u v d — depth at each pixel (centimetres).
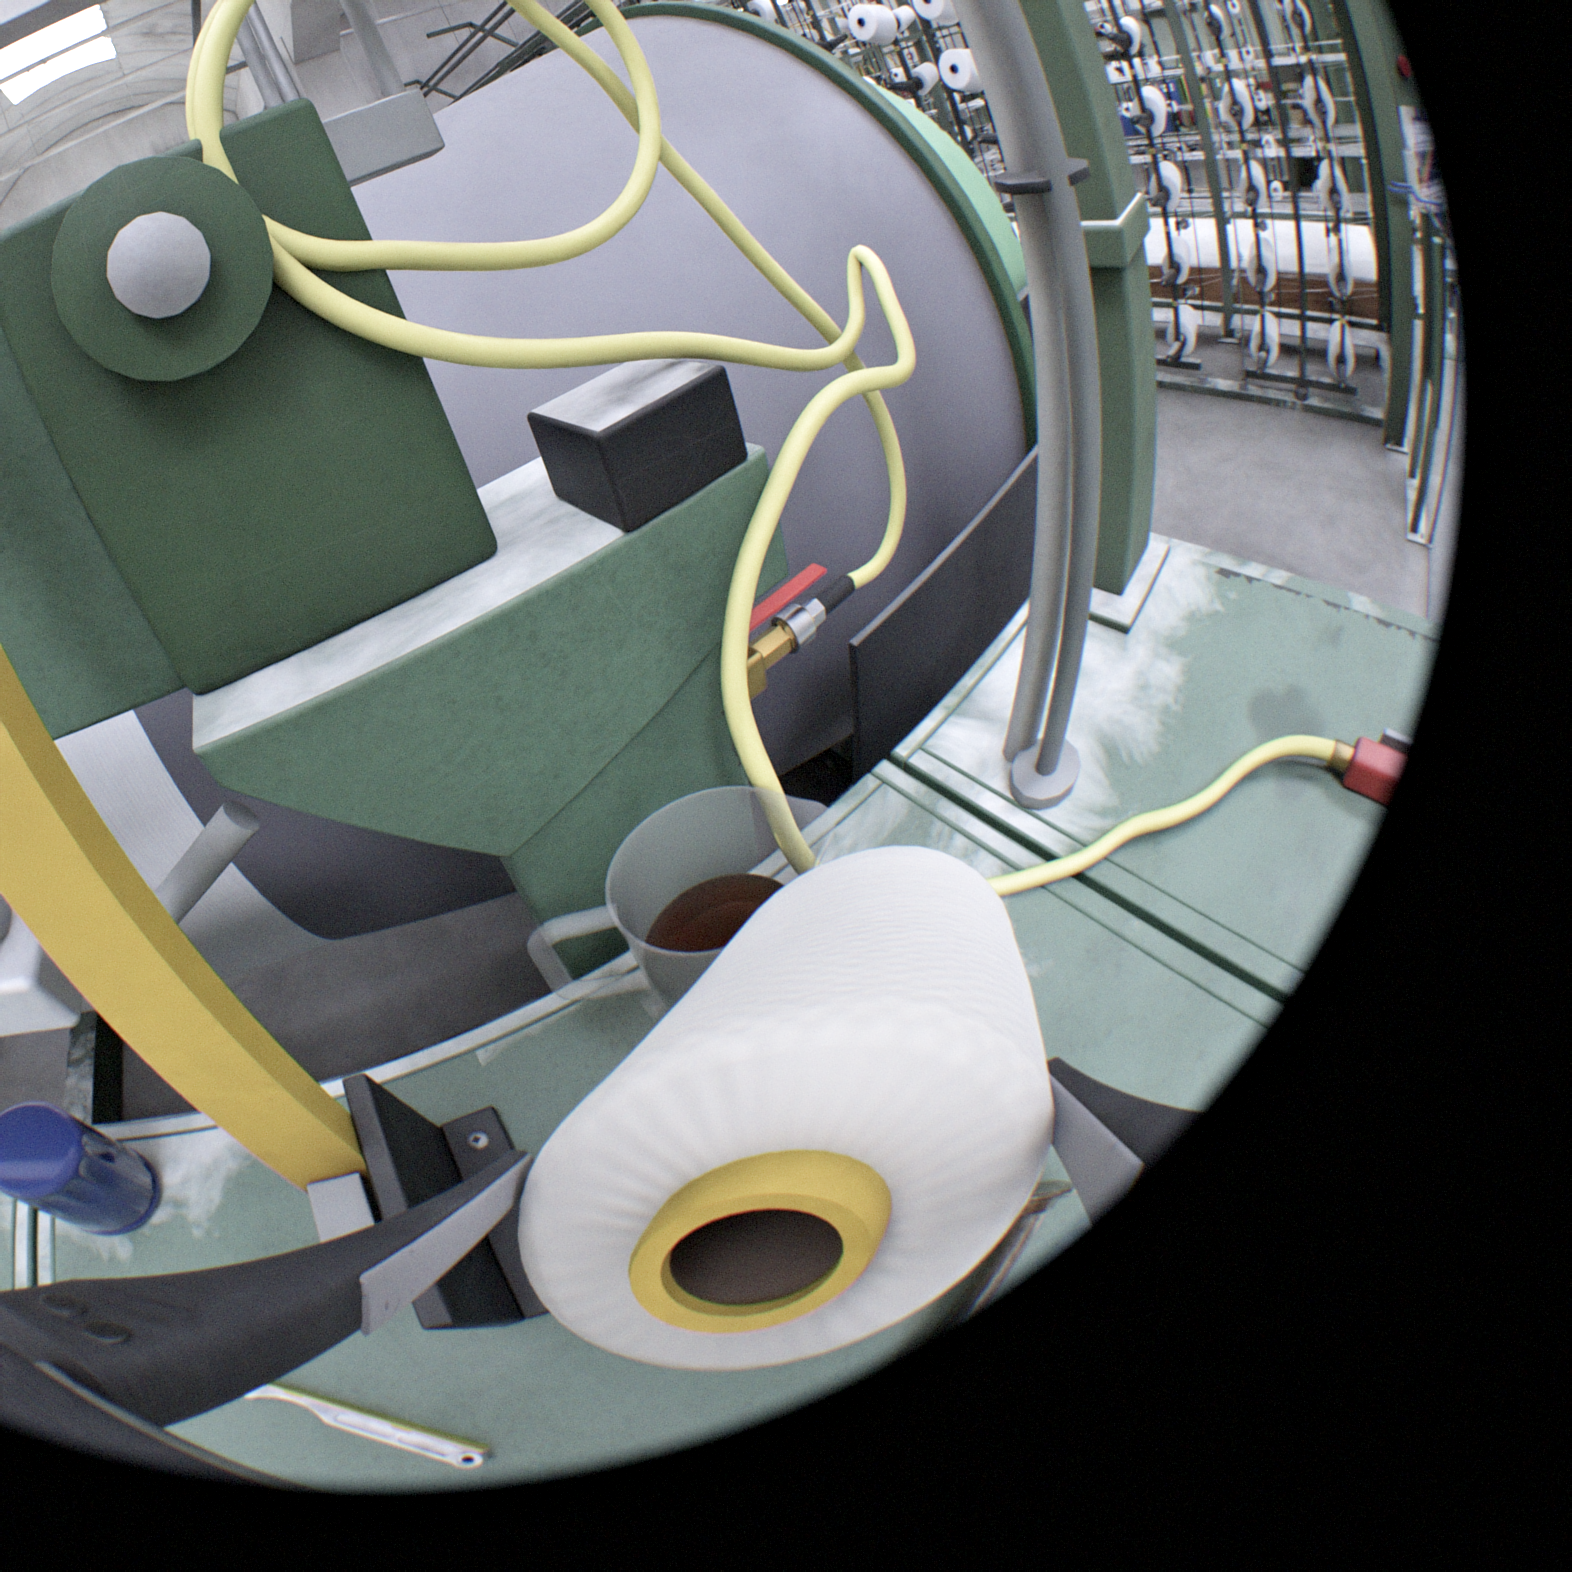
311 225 27.7
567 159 73.1
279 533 28.8
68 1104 83.3
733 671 26.9
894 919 8.3
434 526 30.2
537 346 28.2
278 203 27.3
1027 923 16.7
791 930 10.1
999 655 34.1
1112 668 25.4
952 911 8.3
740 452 28.6
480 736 27.4
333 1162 16.1
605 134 73.7
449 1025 100.1
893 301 37.5
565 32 35.3
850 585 39.8
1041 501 23.2
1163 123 109.2
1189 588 24.0
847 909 9.9
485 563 31.0
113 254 22.9
